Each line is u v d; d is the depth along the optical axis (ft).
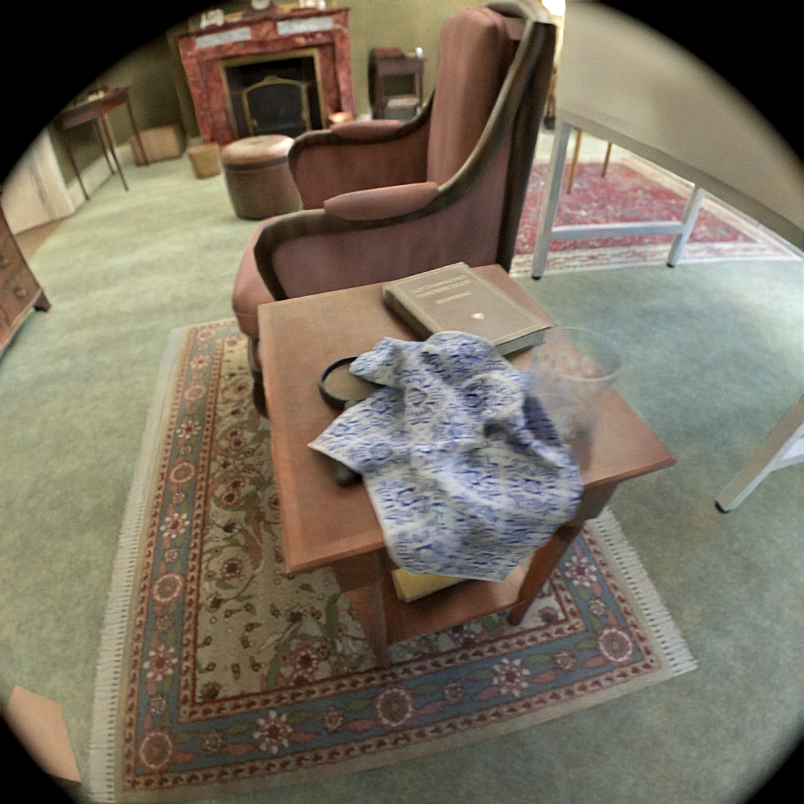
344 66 10.702
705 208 8.213
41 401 4.644
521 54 1.981
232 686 2.681
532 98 2.171
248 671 2.746
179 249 7.193
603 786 2.272
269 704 2.612
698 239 7.091
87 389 4.744
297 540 1.198
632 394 4.452
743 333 5.208
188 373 4.815
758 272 6.388
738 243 7.073
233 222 7.882
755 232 7.501
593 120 3.893
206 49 9.367
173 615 2.994
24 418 4.463
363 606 1.779
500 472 1.316
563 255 6.532
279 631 2.924
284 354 1.761
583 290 5.864
